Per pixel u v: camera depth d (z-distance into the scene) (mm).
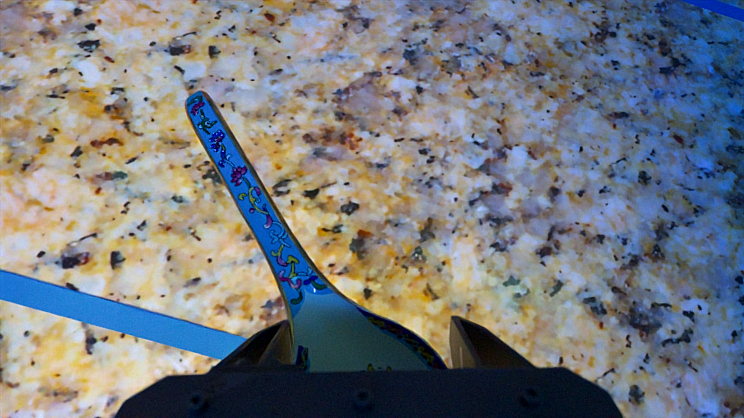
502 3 315
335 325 165
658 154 293
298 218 243
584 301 252
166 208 234
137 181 236
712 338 257
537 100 292
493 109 285
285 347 155
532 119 287
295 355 154
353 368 166
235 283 227
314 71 274
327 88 272
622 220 273
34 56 250
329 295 163
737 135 308
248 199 182
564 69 304
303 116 263
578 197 274
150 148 243
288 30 281
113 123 245
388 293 237
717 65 327
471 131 277
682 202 284
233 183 185
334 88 272
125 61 258
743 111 316
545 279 253
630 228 272
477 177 268
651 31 328
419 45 292
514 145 279
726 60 330
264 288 229
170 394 93
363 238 245
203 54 266
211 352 215
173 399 91
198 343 216
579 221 268
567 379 93
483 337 150
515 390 90
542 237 261
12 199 224
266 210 180
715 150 301
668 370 247
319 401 90
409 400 89
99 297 216
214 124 196
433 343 233
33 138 236
